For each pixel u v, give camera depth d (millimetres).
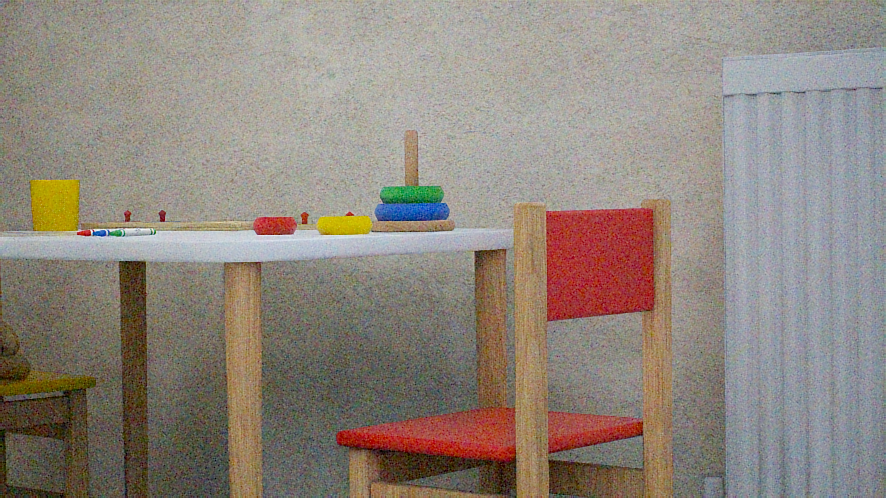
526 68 2708
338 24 2938
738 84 2370
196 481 3177
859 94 2266
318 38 2966
